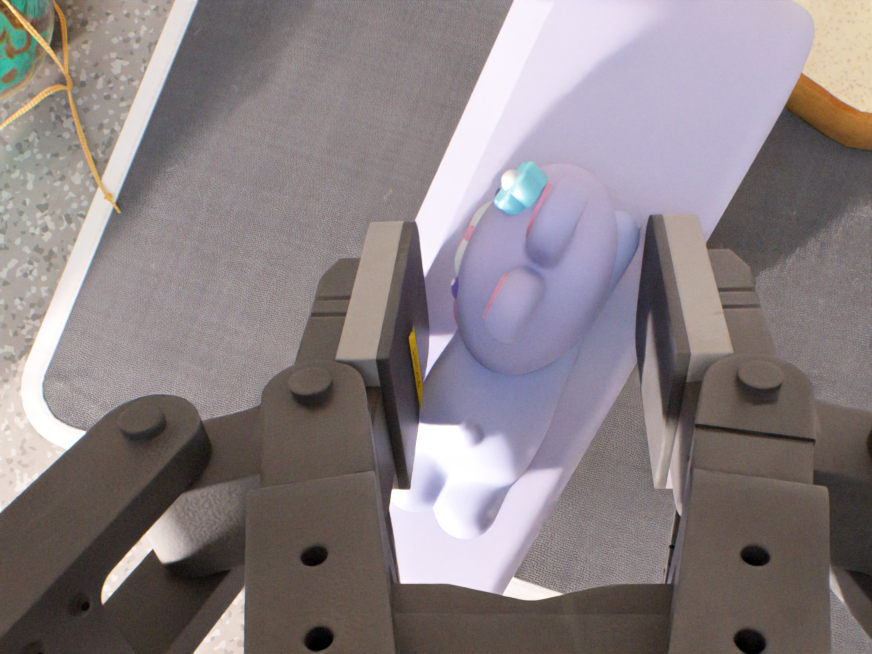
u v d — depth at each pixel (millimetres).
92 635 81
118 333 276
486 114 124
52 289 283
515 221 101
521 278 92
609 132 122
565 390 135
